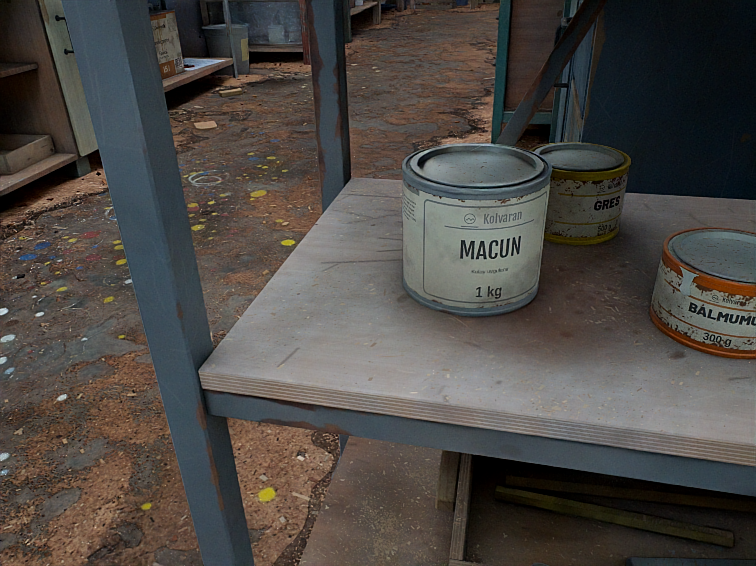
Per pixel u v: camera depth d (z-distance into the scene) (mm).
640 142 899
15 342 1438
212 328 1467
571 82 1274
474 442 434
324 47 715
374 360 464
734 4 792
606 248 616
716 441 384
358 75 4067
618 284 553
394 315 518
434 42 5203
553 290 547
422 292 526
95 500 1023
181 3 4181
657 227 655
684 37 822
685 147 888
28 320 1521
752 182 890
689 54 830
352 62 4489
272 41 4496
